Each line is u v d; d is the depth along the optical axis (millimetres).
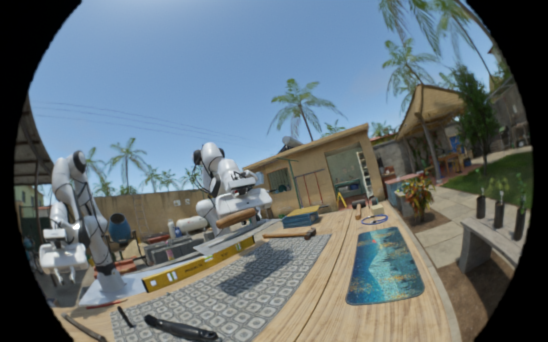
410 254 269
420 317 92
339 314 193
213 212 878
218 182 611
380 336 105
